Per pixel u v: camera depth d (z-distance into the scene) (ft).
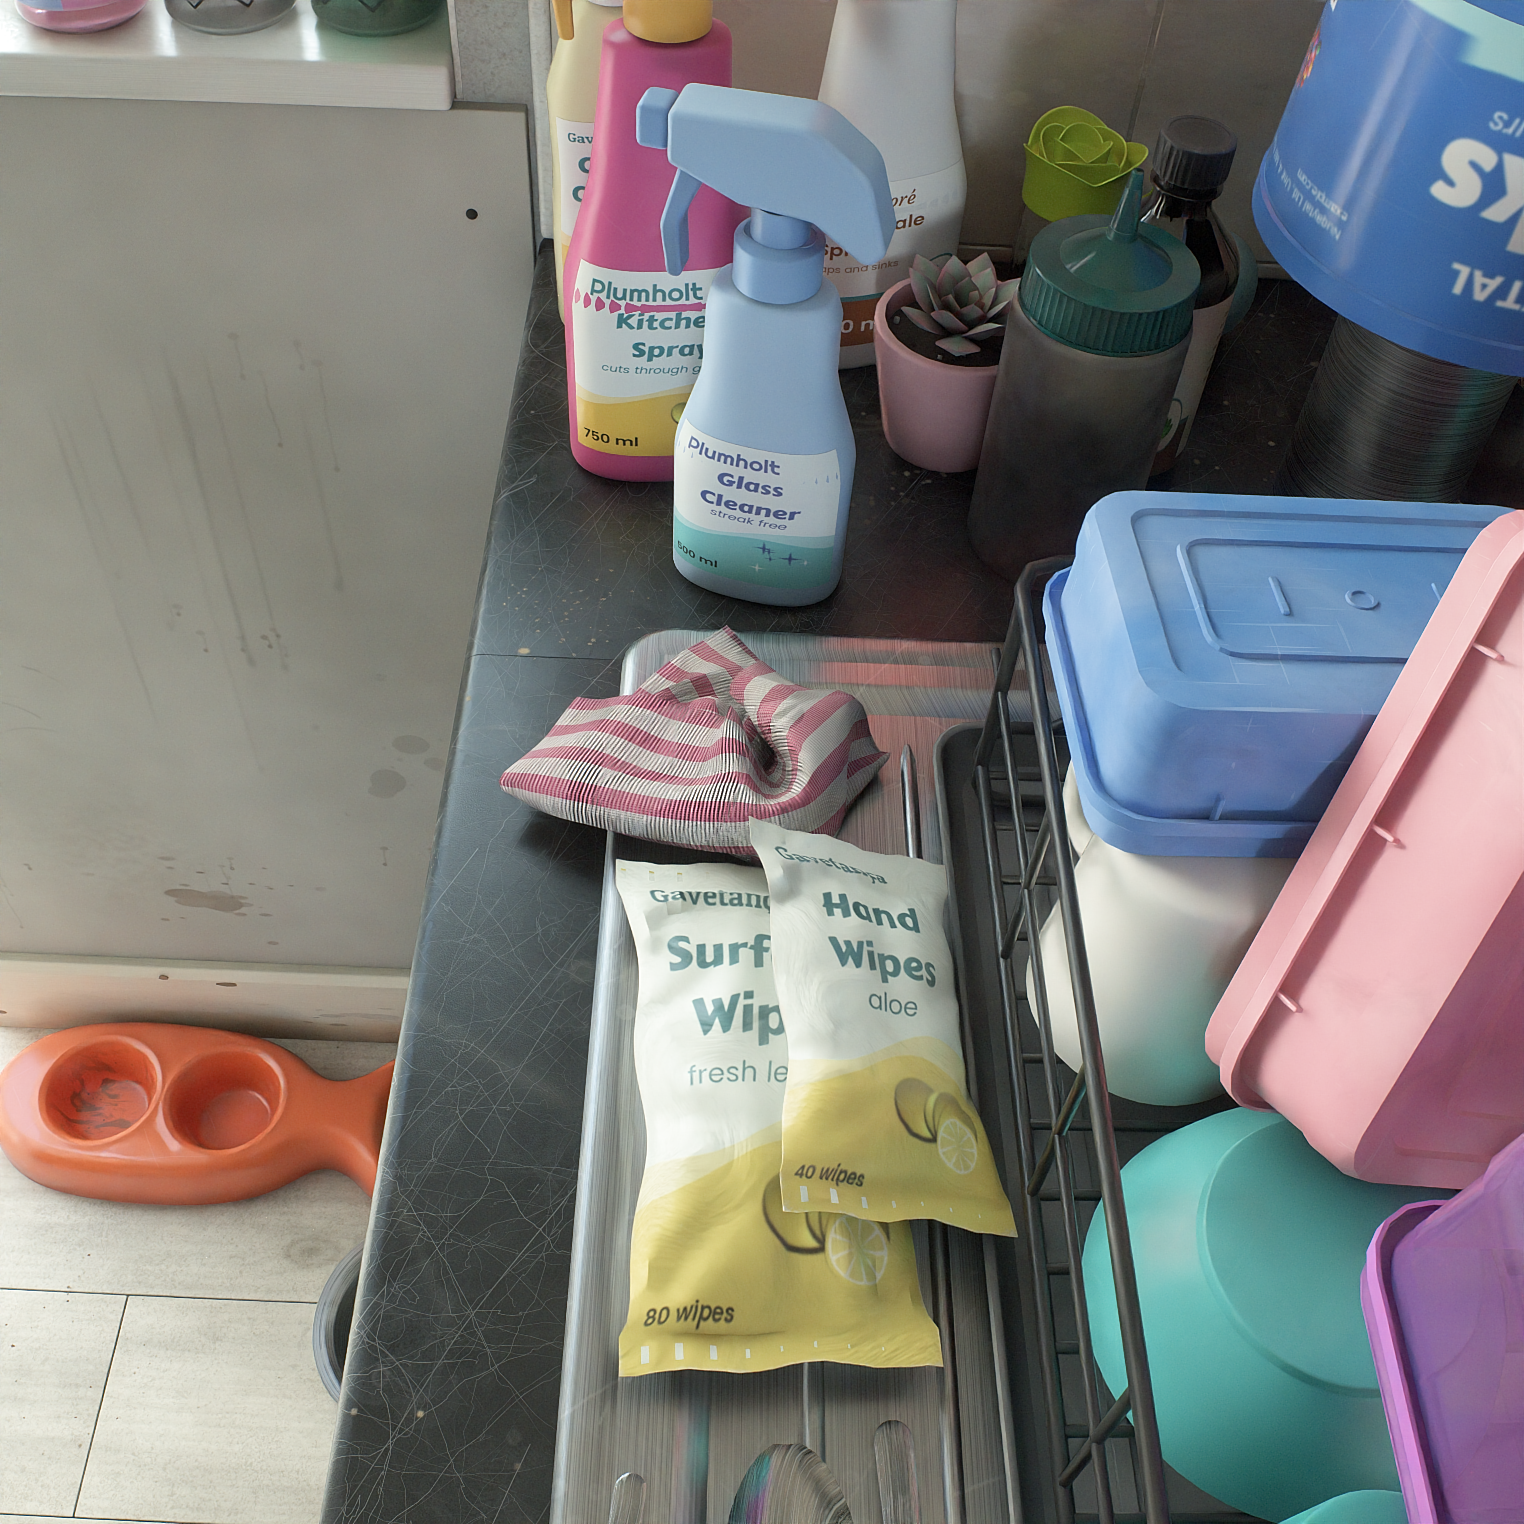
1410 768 1.373
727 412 2.088
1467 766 1.326
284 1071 4.868
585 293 2.225
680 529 2.276
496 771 2.098
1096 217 2.118
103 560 3.532
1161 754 1.452
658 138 1.846
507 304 3.004
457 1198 1.716
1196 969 1.553
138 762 4.097
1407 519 1.639
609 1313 1.633
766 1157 1.637
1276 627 1.506
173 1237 4.684
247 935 4.740
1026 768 2.143
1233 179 2.791
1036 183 2.555
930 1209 1.631
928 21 2.282
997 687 1.910
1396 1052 1.336
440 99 2.657
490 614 2.283
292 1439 4.334
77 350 3.085
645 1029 1.766
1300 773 1.466
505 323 3.038
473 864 2.001
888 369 2.414
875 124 2.370
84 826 4.318
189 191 2.815
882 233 1.862
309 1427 4.358
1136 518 1.617
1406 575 1.576
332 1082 4.867
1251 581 1.555
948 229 2.560
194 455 3.295
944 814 2.027
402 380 3.144
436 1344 1.613
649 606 2.310
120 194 2.818
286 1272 4.638
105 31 2.649
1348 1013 1.387
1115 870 1.564
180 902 4.605
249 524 3.446
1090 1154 1.783
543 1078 1.815
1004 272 2.918
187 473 3.333
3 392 3.165
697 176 1.858
